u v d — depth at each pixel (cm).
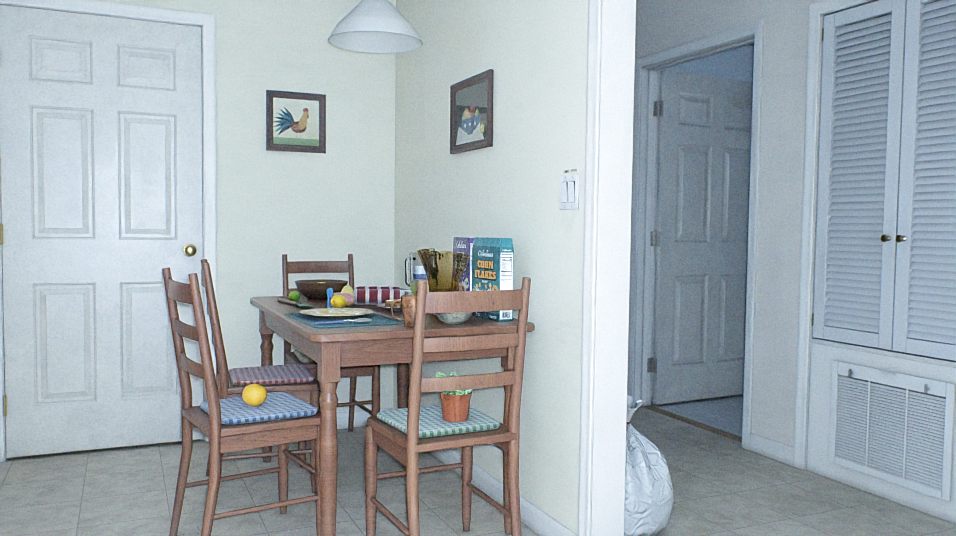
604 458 245.6
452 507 299.3
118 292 365.7
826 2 337.4
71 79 353.9
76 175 356.0
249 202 388.2
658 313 468.7
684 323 479.1
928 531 281.3
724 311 494.9
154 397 374.7
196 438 383.7
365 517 288.0
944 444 291.2
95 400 364.4
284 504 253.2
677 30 429.9
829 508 303.3
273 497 307.8
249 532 272.7
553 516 266.8
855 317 329.5
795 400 355.3
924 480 299.6
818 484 331.8
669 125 465.0
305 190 399.4
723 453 375.9
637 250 465.4
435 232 364.9
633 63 242.3
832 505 306.7
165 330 375.3
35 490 312.4
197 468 342.9
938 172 294.9
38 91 347.9
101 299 362.9
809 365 349.4
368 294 320.7
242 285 388.9
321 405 243.7
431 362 371.4
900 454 308.5
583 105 246.8
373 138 412.8
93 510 291.6
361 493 313.6
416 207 388.1
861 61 325.3
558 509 263.7
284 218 395.7
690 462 360.8
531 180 278.7
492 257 275.4
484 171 314.8
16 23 343.0
